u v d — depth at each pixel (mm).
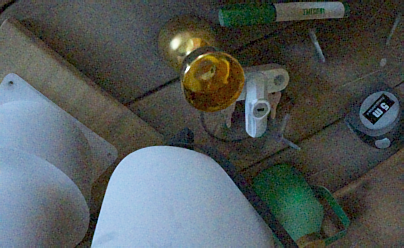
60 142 228
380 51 318
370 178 412
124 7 247
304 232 303
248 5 255
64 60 253
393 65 333
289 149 365
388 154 420
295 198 319
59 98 257
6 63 230
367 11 288
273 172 359
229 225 86
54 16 237
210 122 323
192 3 257
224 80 221
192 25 238
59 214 217
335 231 379
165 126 315
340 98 341
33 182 202
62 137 235
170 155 101
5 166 194
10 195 182
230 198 95
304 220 307
